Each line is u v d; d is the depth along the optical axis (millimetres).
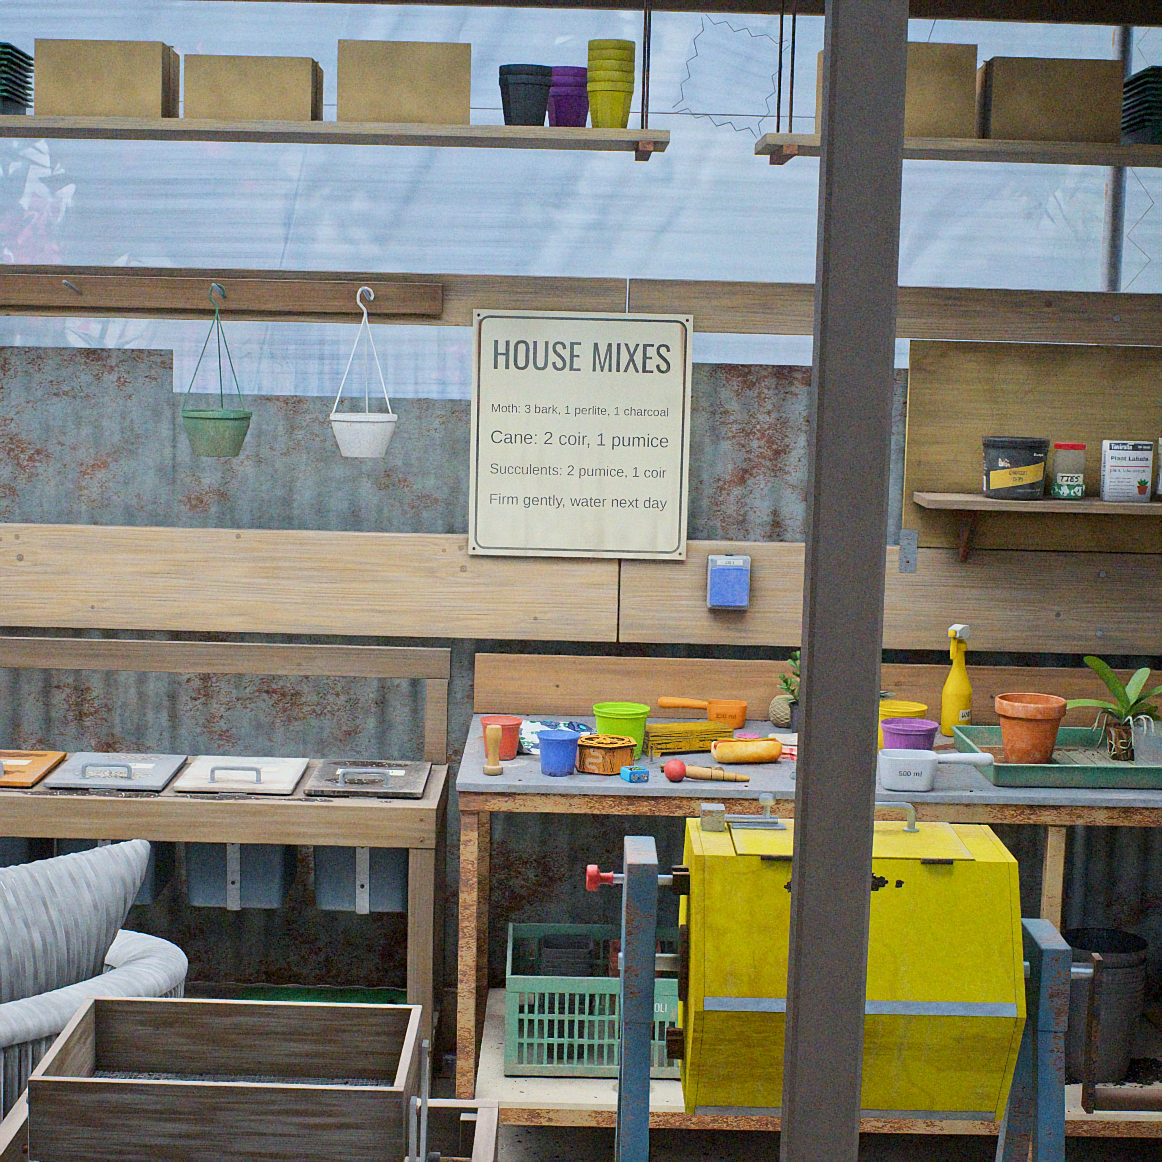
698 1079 2637
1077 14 4748
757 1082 2638
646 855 2701
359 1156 2693
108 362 4953
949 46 4405
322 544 4896
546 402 4840
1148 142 4440
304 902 5111
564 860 5094
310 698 5045
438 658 4892
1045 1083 2689
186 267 4818
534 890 5105
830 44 1377
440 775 4809
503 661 4902
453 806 5093
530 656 4901
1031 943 2739
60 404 4963
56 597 4912
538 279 4819
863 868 1440
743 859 2633
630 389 4836
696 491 4989
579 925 4776
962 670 4780
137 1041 3012
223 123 4393
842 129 1377
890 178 1381
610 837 5101
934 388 4850
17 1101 3057
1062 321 4830
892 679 4907
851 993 1451
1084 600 4912
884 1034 2581
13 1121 2980
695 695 4912
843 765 1431
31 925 3402
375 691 5043
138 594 4911
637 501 4868
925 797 4195
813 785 1433
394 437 4981
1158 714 4917
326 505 5000
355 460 4982
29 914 3410
